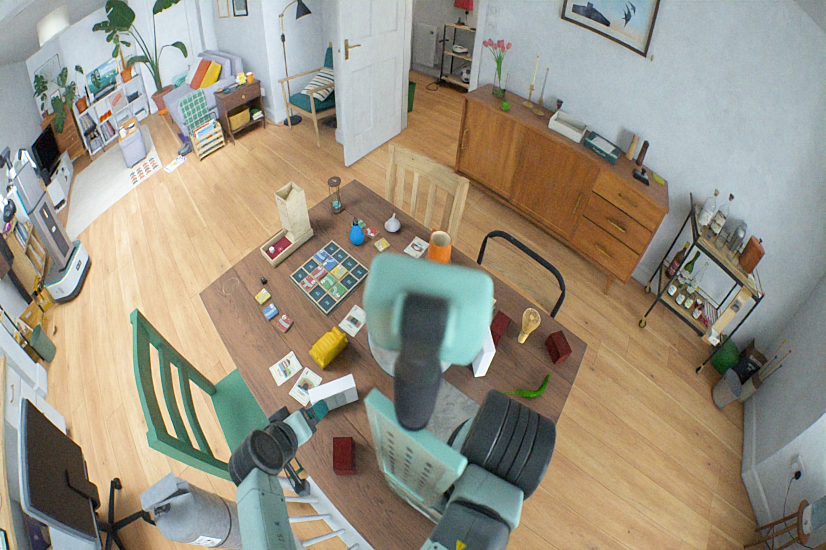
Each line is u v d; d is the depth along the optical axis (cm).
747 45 83.1
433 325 16.3
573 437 143.5
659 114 153.9
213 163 289.4
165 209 239.3
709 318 157.9
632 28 138.7
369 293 20.1
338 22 200.2
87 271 181.4
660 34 127.2
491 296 20.3
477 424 36.9
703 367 165.9
